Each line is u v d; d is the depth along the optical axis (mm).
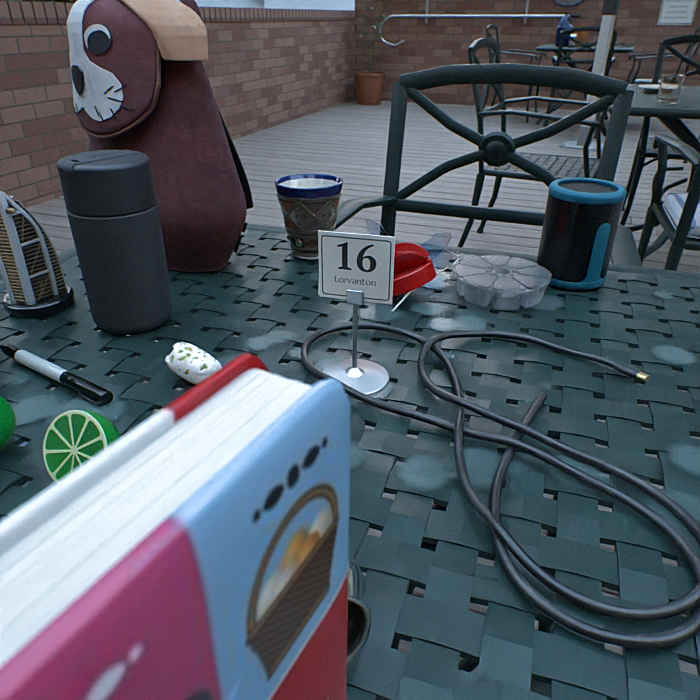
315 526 135
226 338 581
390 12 7488
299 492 123
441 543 356
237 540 105
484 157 1229
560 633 305
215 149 642
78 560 90
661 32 6626
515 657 292
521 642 299
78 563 90
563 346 552
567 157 2794
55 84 3565
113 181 507
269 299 660
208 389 129
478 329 593
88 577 88
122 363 539
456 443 418
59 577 87
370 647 296
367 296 471
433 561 343
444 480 404
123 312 564
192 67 614
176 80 616
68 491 101
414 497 390
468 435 436
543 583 323
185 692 101
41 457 423
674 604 305
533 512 377
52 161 3641
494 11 7089
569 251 657
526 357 549
